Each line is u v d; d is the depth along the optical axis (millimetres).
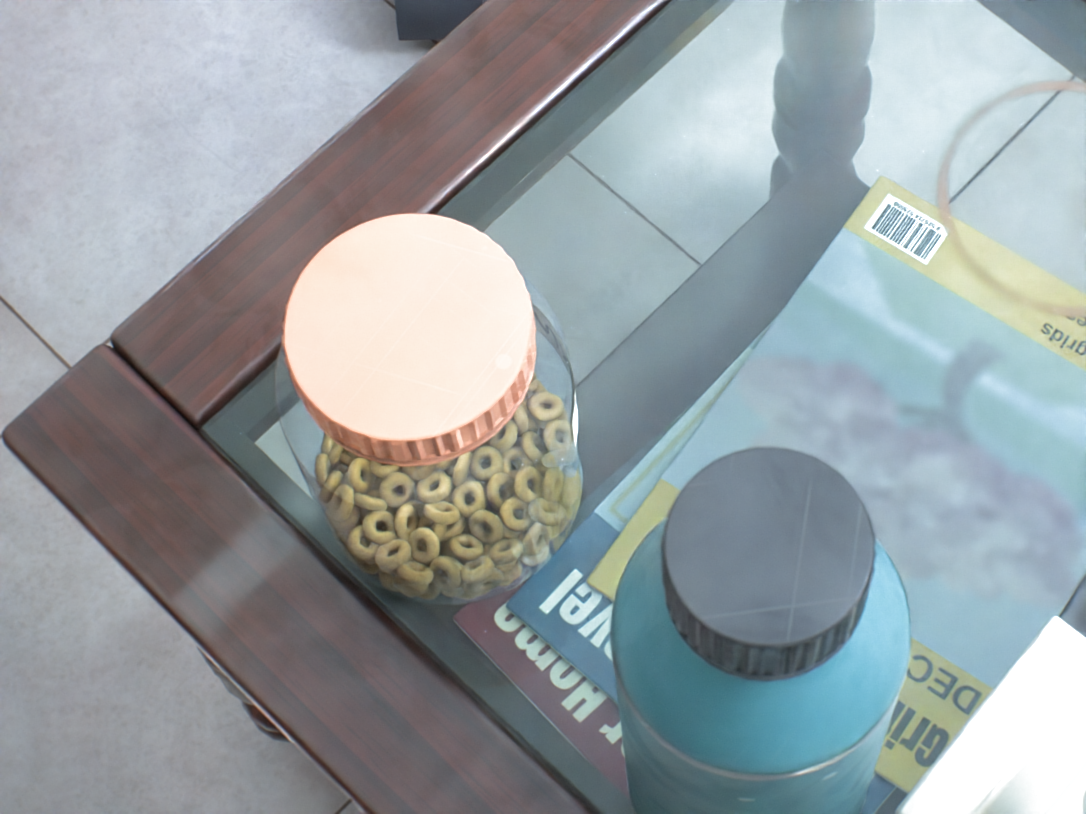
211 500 810
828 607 535
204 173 1370
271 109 1389
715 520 545
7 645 1238
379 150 873
